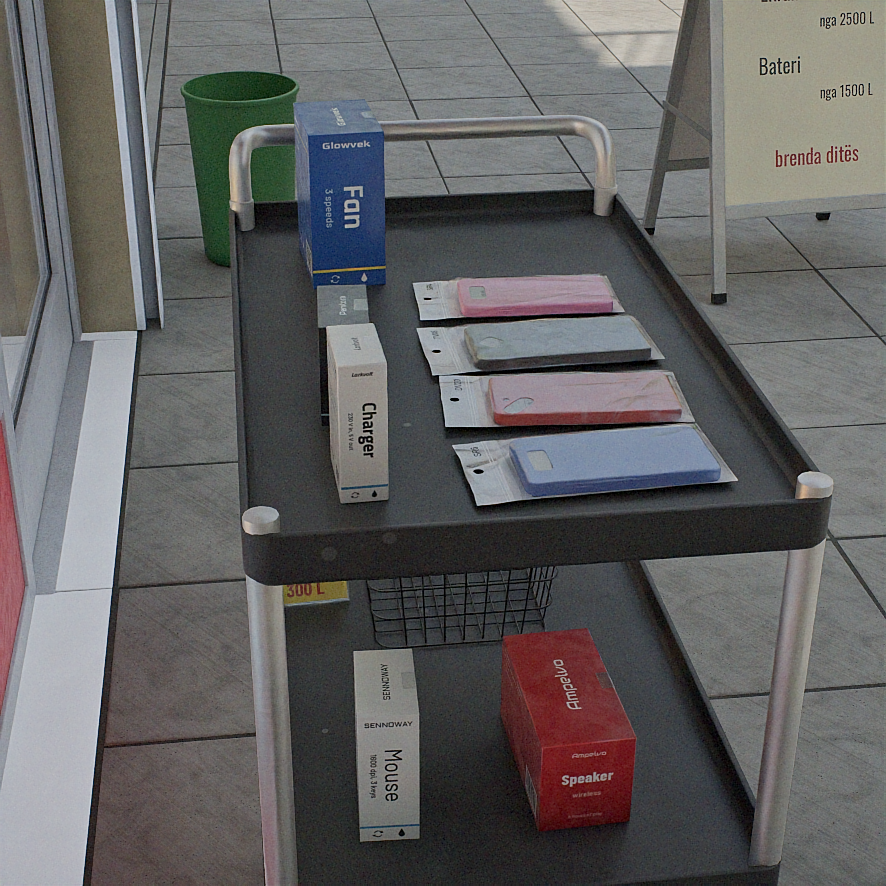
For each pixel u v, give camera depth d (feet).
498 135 5.460
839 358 10.866
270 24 19.807
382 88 17.127
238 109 11.631
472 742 4.601
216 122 11.707
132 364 10.726
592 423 4.006
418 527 3.408
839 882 6.342
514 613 5.201
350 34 19.370
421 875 4.113
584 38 19.215
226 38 19.128
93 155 10.598
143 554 8.536
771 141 11.529
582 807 4.246
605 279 4.856
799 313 11.577
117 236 10.889
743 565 8.474
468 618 5.174
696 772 4.486
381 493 3.639
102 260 10.957
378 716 4.029
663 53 18.555
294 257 5.051
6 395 7.588
